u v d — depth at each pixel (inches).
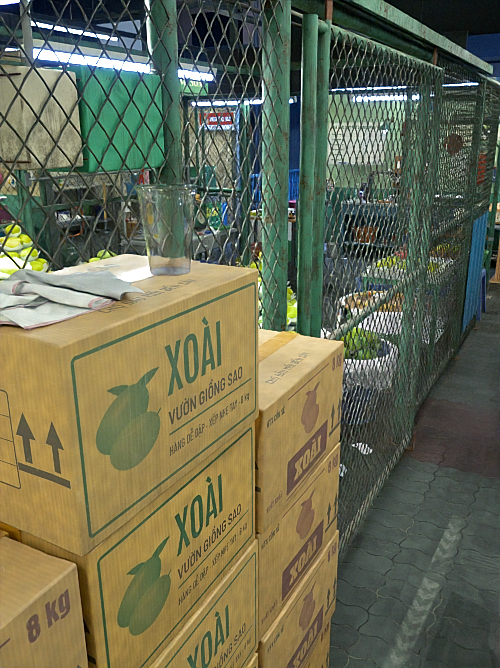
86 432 26.39
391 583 98.47
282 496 47.55
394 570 101.38
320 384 51.57
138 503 30.51
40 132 37.47
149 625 33.31
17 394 26.55
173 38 46.88
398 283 112.20
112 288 30.40
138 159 45.95
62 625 26.92
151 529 32.14
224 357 35.61
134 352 28.38
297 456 49.06
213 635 40.13
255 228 322.91
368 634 88.50
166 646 35.55
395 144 349.09
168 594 34.59
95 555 28.33
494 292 275.90
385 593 96.34
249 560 43.95
